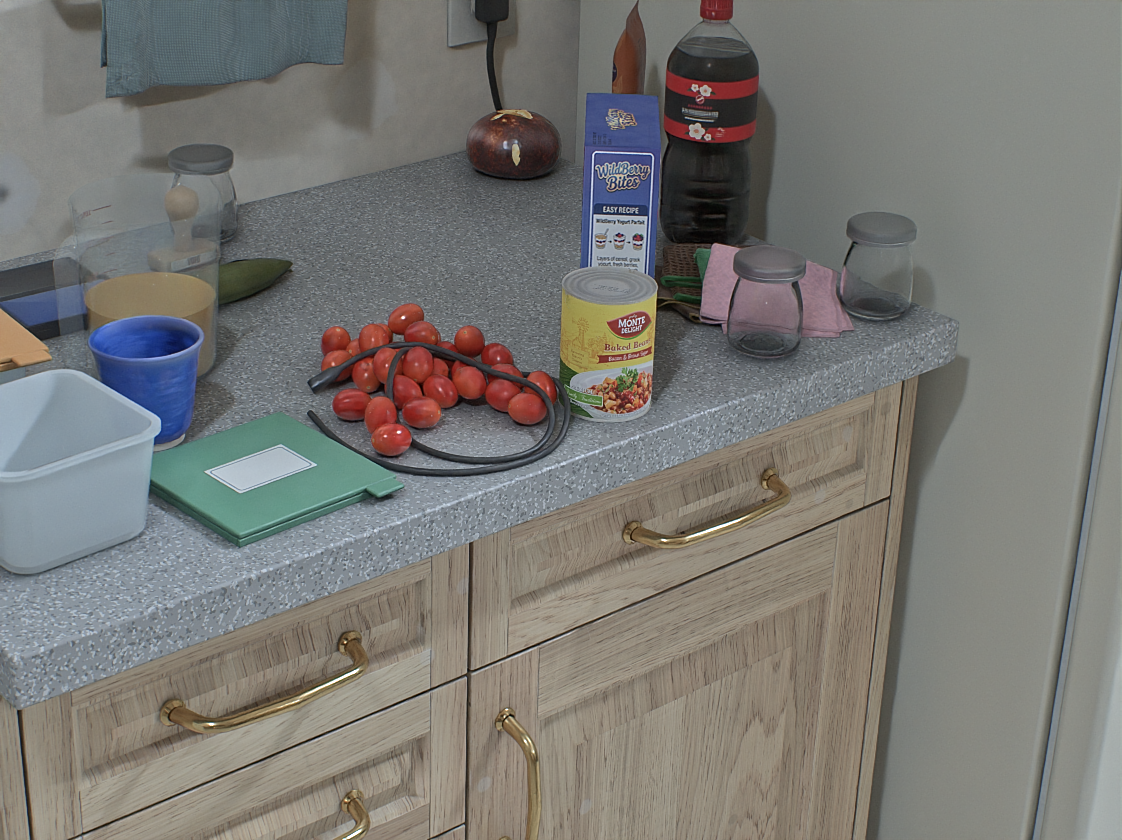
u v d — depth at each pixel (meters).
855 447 1.955
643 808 1.926
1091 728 1.985
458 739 1.729
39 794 1.467
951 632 2.091
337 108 2.169
